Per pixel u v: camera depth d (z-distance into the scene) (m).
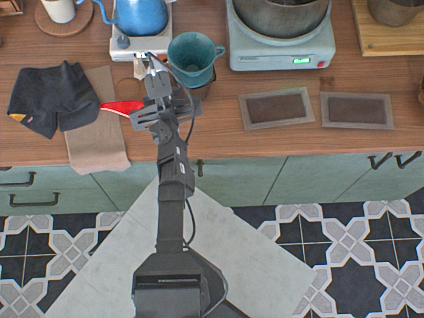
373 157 1.334
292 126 1.142
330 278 1.869
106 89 1.173
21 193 1.539
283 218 1.962
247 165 1.363
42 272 1.861
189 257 0.631
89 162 1.099
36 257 1.884
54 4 1.157
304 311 1.818
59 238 1.915
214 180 1.498
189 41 1.044
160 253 0.635
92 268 1.034
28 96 1.149
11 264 1.872
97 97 1.127
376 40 1.222
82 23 1.237
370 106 1.155
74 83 1.146
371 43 1.218
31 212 1.806
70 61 1.206
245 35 1.120
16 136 1.121
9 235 1.917
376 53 1.213
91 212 1.854
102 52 1.218
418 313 1.821
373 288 1.856
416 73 1.206
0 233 1.920
